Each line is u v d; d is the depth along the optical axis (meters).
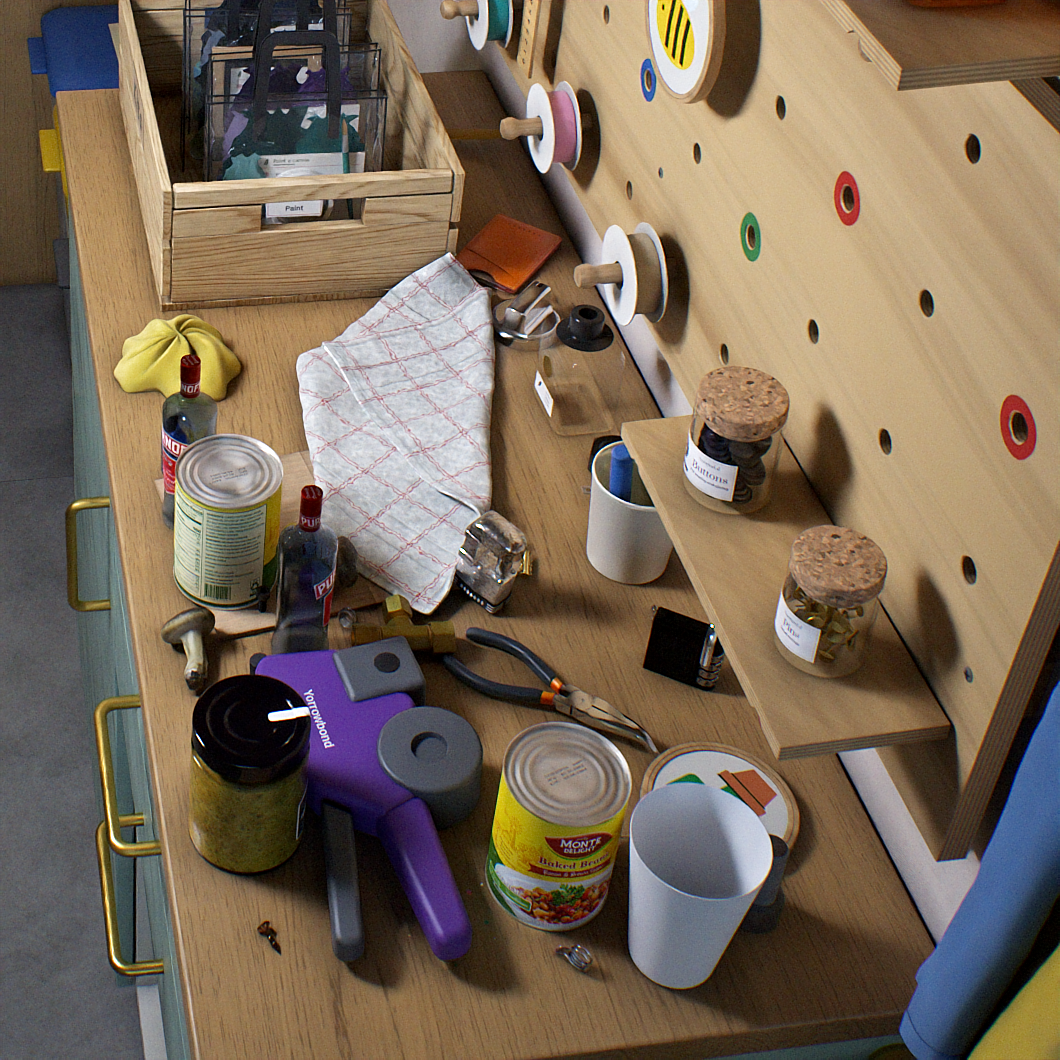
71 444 2.829
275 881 1.173
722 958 1.138
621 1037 1.093
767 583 1.130
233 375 1.575
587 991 1.117
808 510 1.180
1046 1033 0.856
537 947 1.140
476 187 1.828
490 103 1.959
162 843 1.205
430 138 1.691
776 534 1.163
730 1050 1.107
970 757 1.027
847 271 1.136
